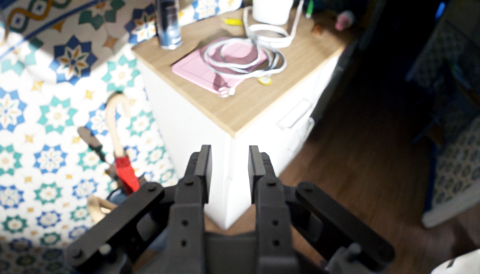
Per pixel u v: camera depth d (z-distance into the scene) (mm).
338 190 1241
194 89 330
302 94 483
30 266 396
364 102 1864
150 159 755
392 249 55
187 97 325
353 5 1345
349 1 1368
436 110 1548
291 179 1276
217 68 367
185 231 63
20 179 310
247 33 471
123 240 67
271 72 367
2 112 218
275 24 542
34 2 179
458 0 1103
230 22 518
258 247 59
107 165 580
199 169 108
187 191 90
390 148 1508
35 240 405
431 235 985
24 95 256
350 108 1774
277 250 58
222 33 471
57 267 551
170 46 408
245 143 369
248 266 58
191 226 66
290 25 552
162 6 331
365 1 1324
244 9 609
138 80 506
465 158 892
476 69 1030
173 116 475
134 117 572
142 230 86
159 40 435
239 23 515
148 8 393
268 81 355
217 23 512
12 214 301
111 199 633
